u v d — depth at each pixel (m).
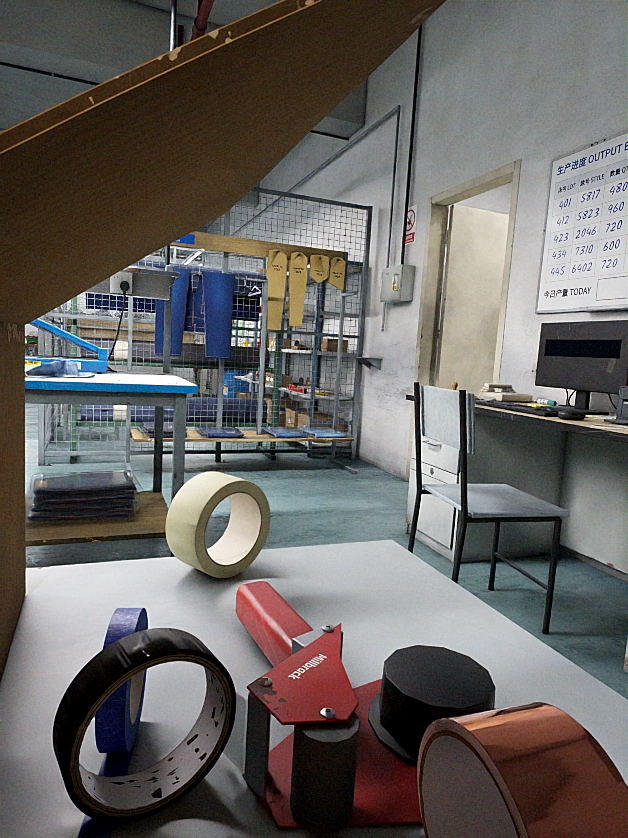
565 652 1.837
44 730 0.342
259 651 0.445
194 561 0.555
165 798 0.289
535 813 0.200
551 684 0.424
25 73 5.458
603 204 2.605
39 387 1.765
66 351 6.893
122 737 0.300
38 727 0.344
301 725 0.281
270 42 0.140
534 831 0.196
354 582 0.591
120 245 0.343
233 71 0.145
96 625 0.470
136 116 0.137
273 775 0.314
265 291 4.141
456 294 4.096
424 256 4.049
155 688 0.390
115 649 0.281
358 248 5.083
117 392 1.891
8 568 0.409
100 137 0.138
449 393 1.898
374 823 0.286
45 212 0.173
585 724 0.379
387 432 4.539
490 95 3.389
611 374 2.224
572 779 0.212
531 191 3.059
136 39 4.237
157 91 0.129
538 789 0.206
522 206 3.122
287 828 0.281
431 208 3.971
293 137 0.308
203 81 0.140
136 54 4.251
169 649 0.279
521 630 0.507
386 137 4.611
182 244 4.104
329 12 0.142
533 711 0.246
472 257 4.103
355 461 4.893
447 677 0.358
